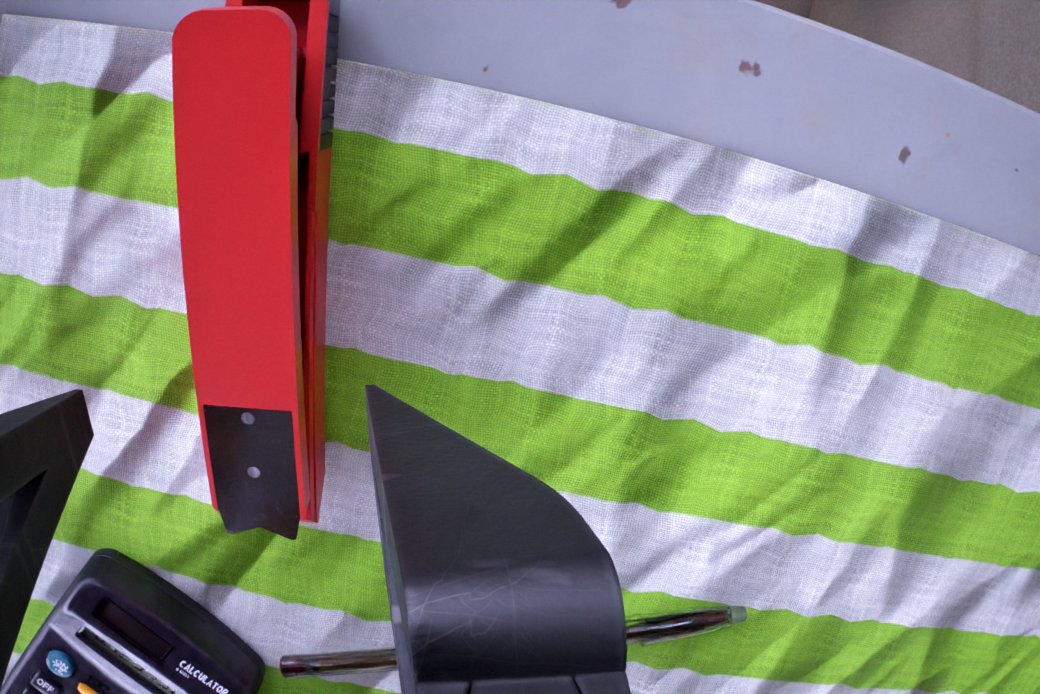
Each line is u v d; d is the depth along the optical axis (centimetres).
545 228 20.5
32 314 20.6
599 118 19.7
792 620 24.7
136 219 20.0
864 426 22.6
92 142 19.2
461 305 21.1
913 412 22.5
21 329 20.8
